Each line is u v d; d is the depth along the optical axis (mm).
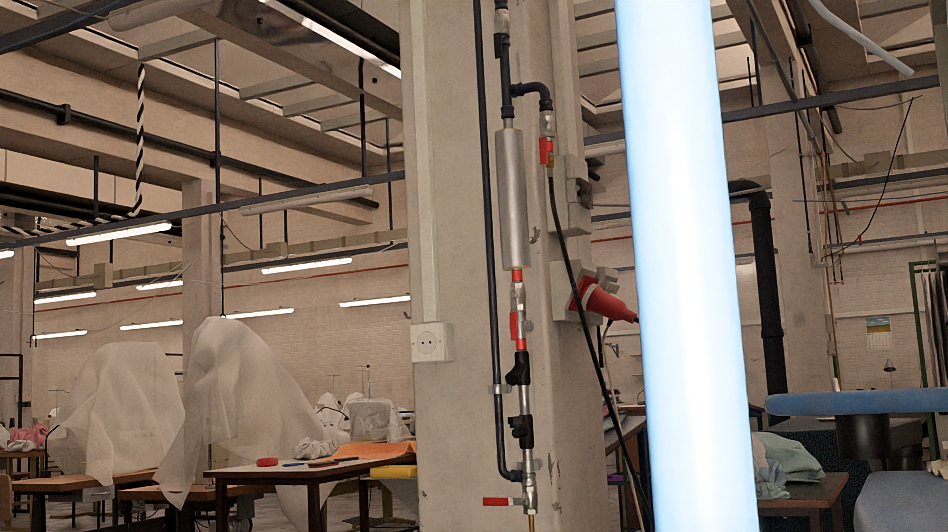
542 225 1937
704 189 198
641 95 205
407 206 2084
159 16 4253
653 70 203
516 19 2005
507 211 1874
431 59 2096
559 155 1964
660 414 196
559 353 1944
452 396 1978
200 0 4121
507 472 1841
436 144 2065
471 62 2046
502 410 1867
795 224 7960
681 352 193
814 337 7789
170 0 4182
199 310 11039
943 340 5989
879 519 1481
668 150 200
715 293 195
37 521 4829
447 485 1961
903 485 1891
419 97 2067
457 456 1957
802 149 8000
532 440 1825
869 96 6380
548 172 1868
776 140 8111
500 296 1951
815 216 8000
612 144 7201
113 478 4940
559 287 1928
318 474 2975
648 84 203
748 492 191
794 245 7945
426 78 2073
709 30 207
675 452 192
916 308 6044
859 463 5300
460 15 2073
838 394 2141
